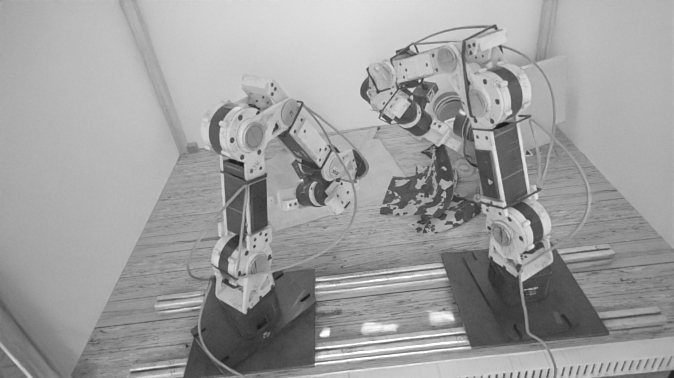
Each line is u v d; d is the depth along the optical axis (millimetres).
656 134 939
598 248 916
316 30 1328
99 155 1036
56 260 851
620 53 1025
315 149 816
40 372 763
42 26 896
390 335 804
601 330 758
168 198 1306
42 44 889
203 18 1295
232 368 774
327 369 798
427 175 1180
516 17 1333
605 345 778
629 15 979
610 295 856
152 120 1336
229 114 659
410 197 1164
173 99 1430
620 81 1037
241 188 693
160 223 1211
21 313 753
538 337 760
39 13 892
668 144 907
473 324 796
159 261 1086
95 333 929
